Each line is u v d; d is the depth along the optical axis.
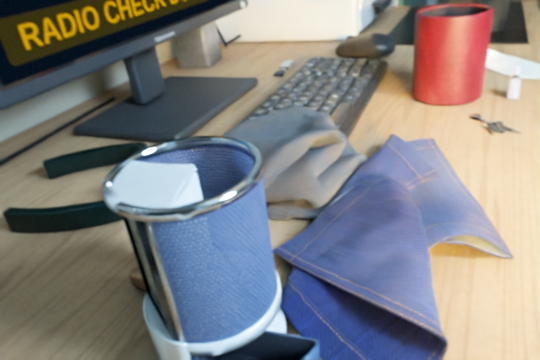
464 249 0.335
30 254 0.391
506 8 0.844
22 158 0.583
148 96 0.677
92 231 0.412
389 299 0.270
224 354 0.262
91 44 0.514
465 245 0.338
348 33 0.933
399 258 0.292
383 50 0.784
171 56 0.985
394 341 0.266
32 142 0.612
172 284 0.213
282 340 0.243
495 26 0.855
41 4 0.452
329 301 0.295
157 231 0.198
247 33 1.027
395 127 0.538
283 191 0.383
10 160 0.581
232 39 1.029
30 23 0.443
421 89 0.588
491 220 0.361
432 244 0.304
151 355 0.281
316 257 0.322
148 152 0.249
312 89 0.624
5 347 0.300
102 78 0.814
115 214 0.415
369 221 0.331
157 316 0.251
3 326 0.318
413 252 0.295
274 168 0.387
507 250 0.319
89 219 0.411
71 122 0.672
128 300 0.327
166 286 0.213
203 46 0.858
